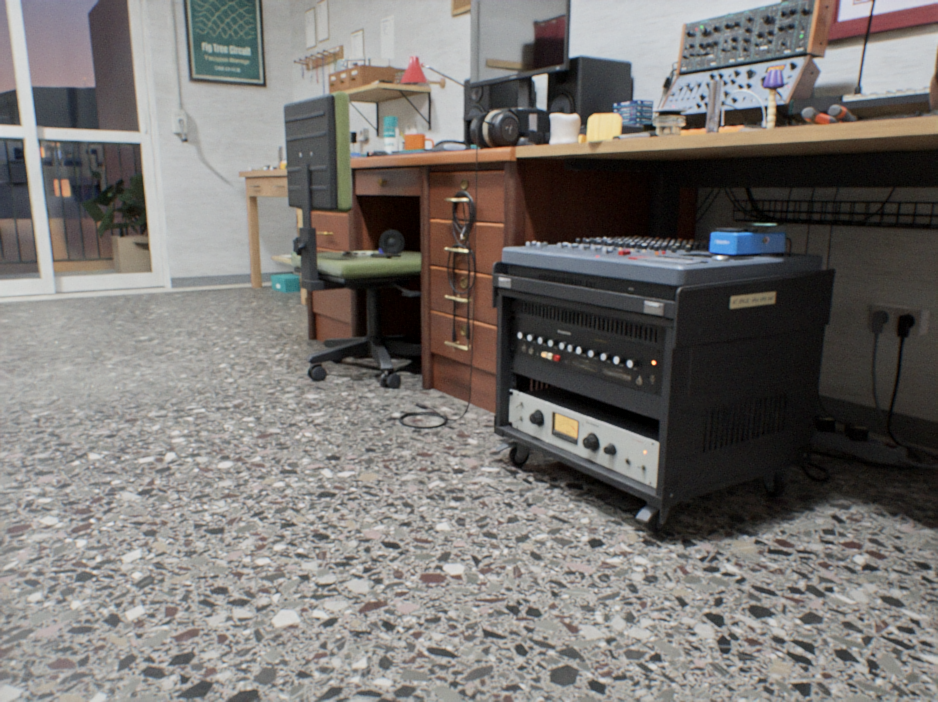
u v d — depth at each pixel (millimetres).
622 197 2233
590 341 1544
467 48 3461
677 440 1386
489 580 1286
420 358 2975
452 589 1256
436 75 3701
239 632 1133
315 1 4742
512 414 1801
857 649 1101
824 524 1511
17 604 1208
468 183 2190
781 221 2154
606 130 2040
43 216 4568
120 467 1798
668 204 2193
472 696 992
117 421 2152
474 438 2020
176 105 4814
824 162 1775
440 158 2248
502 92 2951
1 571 1311
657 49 2558
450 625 1153
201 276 5097
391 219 2932
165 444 1961
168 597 1229
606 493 1658
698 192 2486
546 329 1657
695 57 2163
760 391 1497
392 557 1364
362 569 1321
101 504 1588
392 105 4094
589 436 1562
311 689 1005
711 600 1228
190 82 4846
